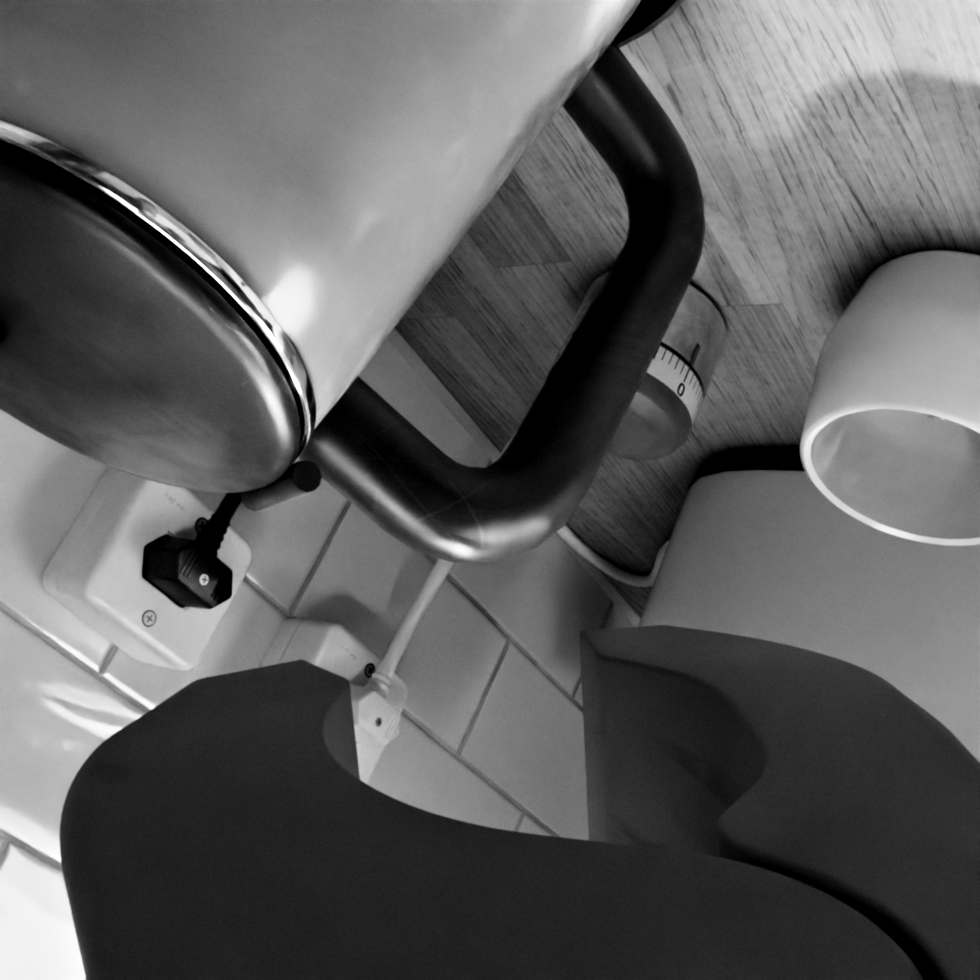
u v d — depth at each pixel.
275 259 0.238
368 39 0.248
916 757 0.103
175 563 0.483
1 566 0.479
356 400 0.294
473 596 0.701
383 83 0.251
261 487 0.291
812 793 0.098
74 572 0.480
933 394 0.405
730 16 0.397
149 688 0.535
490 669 0.714
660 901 0.085
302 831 0.098
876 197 0.439
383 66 0.250
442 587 0.681
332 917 0.085
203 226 0.228
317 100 0.241
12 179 0.215
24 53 0.223
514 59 0.282
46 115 0.219
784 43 0.398
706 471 0.613
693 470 0.645
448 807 0.689
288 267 0.241
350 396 0.294
